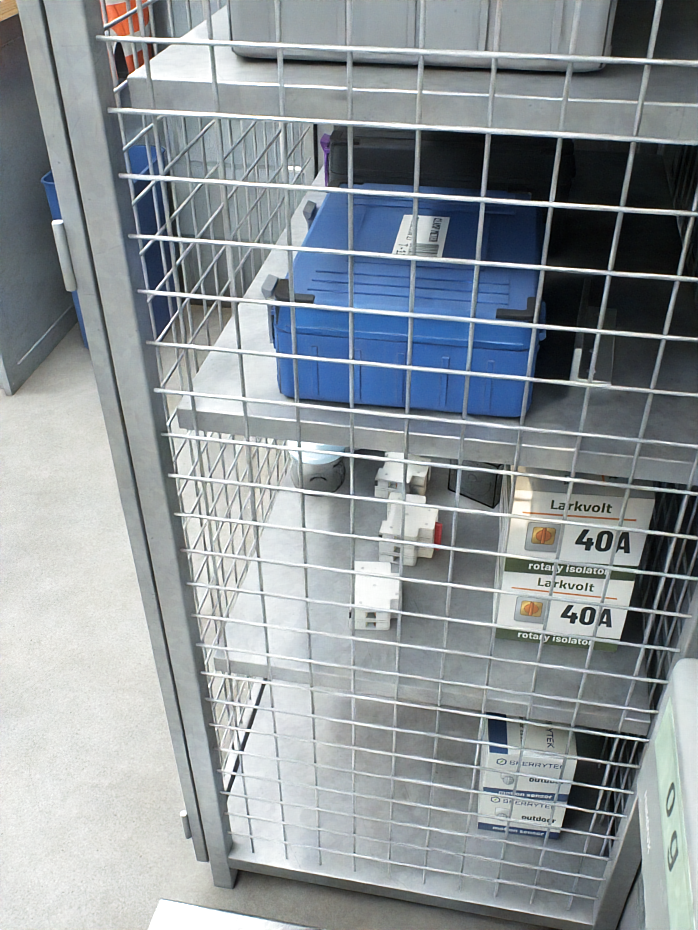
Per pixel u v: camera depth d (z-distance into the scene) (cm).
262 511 147.7
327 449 126.7
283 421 85.2
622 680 105.7
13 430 231.8
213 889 137.5
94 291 77.3
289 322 81.9
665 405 86.5
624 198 65.3
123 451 87.7
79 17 63.3
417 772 142.9
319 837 126.4
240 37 69.9
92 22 64.4
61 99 68.0
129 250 74.9
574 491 95.3
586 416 85.2
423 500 123.4
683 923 53.2
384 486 130.6
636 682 105.5
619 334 71.4
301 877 131.4
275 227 263.4
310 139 149.6
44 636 177.3
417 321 79.7
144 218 241.5
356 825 135.9
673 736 61.2
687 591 97.6
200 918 126.1
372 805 138.4
